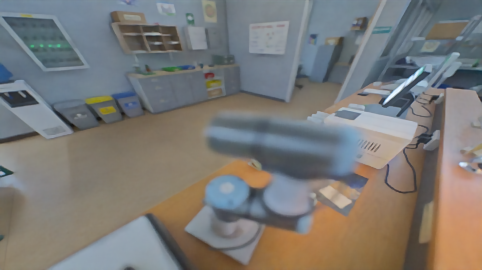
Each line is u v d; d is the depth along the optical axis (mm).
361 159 678
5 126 2263
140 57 2882
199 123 2821
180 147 2185
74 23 2192
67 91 2492
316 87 4910
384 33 2104
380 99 1443
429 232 370
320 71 5240
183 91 3269
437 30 2107
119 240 318
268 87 3816
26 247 1131
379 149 609
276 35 3020
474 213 353
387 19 2024
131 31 2616
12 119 2272
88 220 1299
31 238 1183
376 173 644
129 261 272
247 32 3392
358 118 677
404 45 3619
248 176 636
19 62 2063
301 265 383
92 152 2104
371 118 675
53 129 2358
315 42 5408
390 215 490
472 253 287
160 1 2661
